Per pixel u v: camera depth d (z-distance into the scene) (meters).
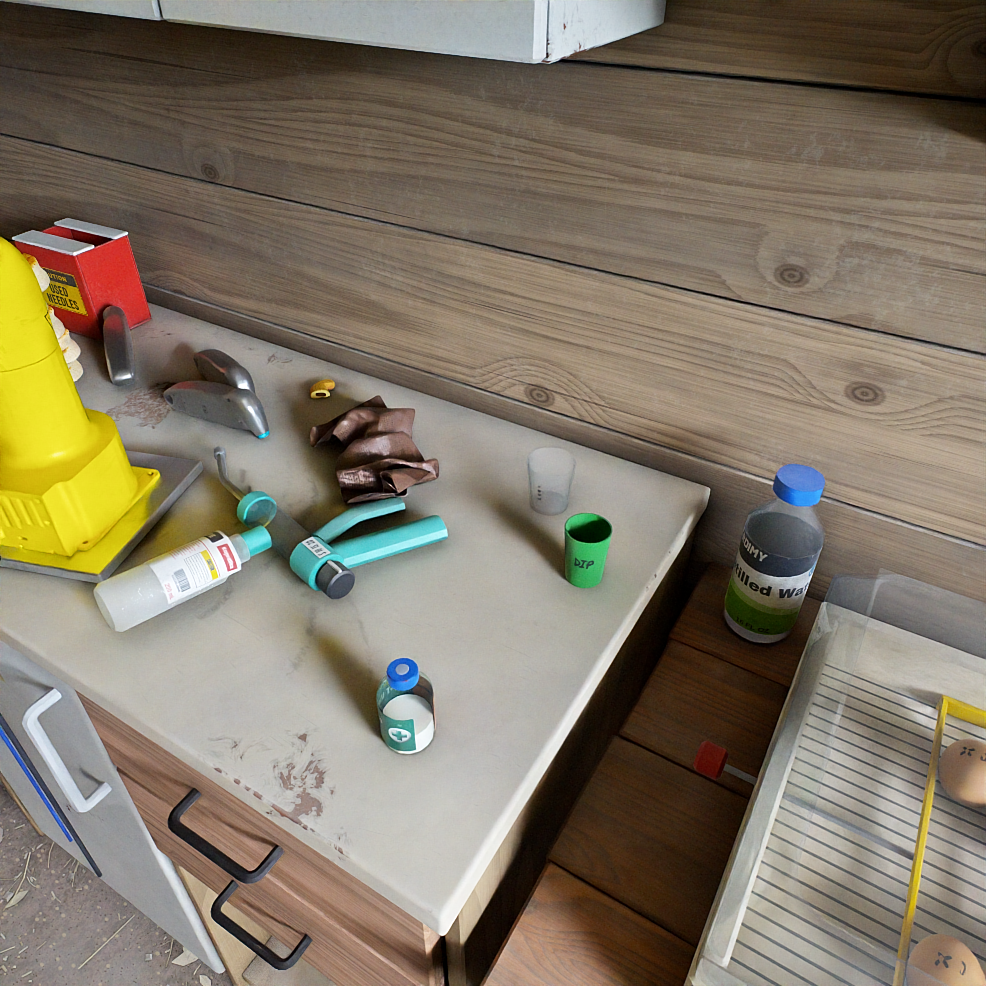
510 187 0.790
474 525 0.802
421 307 0.940
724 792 0.676
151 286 1.213
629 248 0.757
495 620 0.698
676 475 0.873
